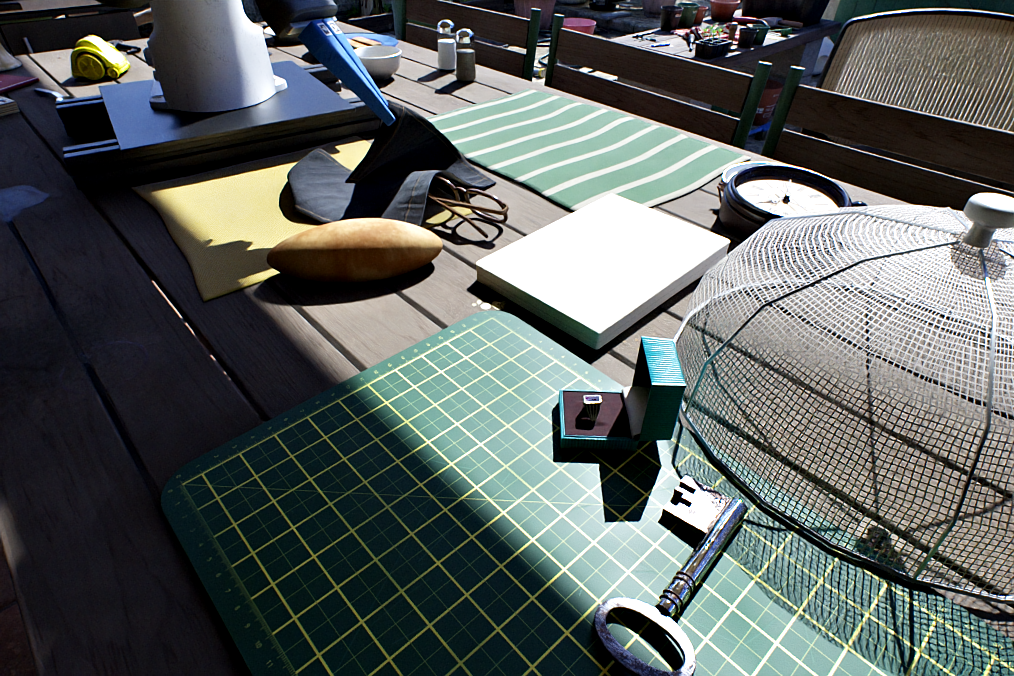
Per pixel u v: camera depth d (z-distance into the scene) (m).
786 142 0.975
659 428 0.391
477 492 0.380
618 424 0.409
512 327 0.513
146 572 0.339
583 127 0.903
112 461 0.401
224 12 0.760
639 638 0.309
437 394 0.448
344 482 0.384
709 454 0.406
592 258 0.570
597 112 0.955
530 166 0.783
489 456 0.403
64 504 0.374
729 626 0.314
